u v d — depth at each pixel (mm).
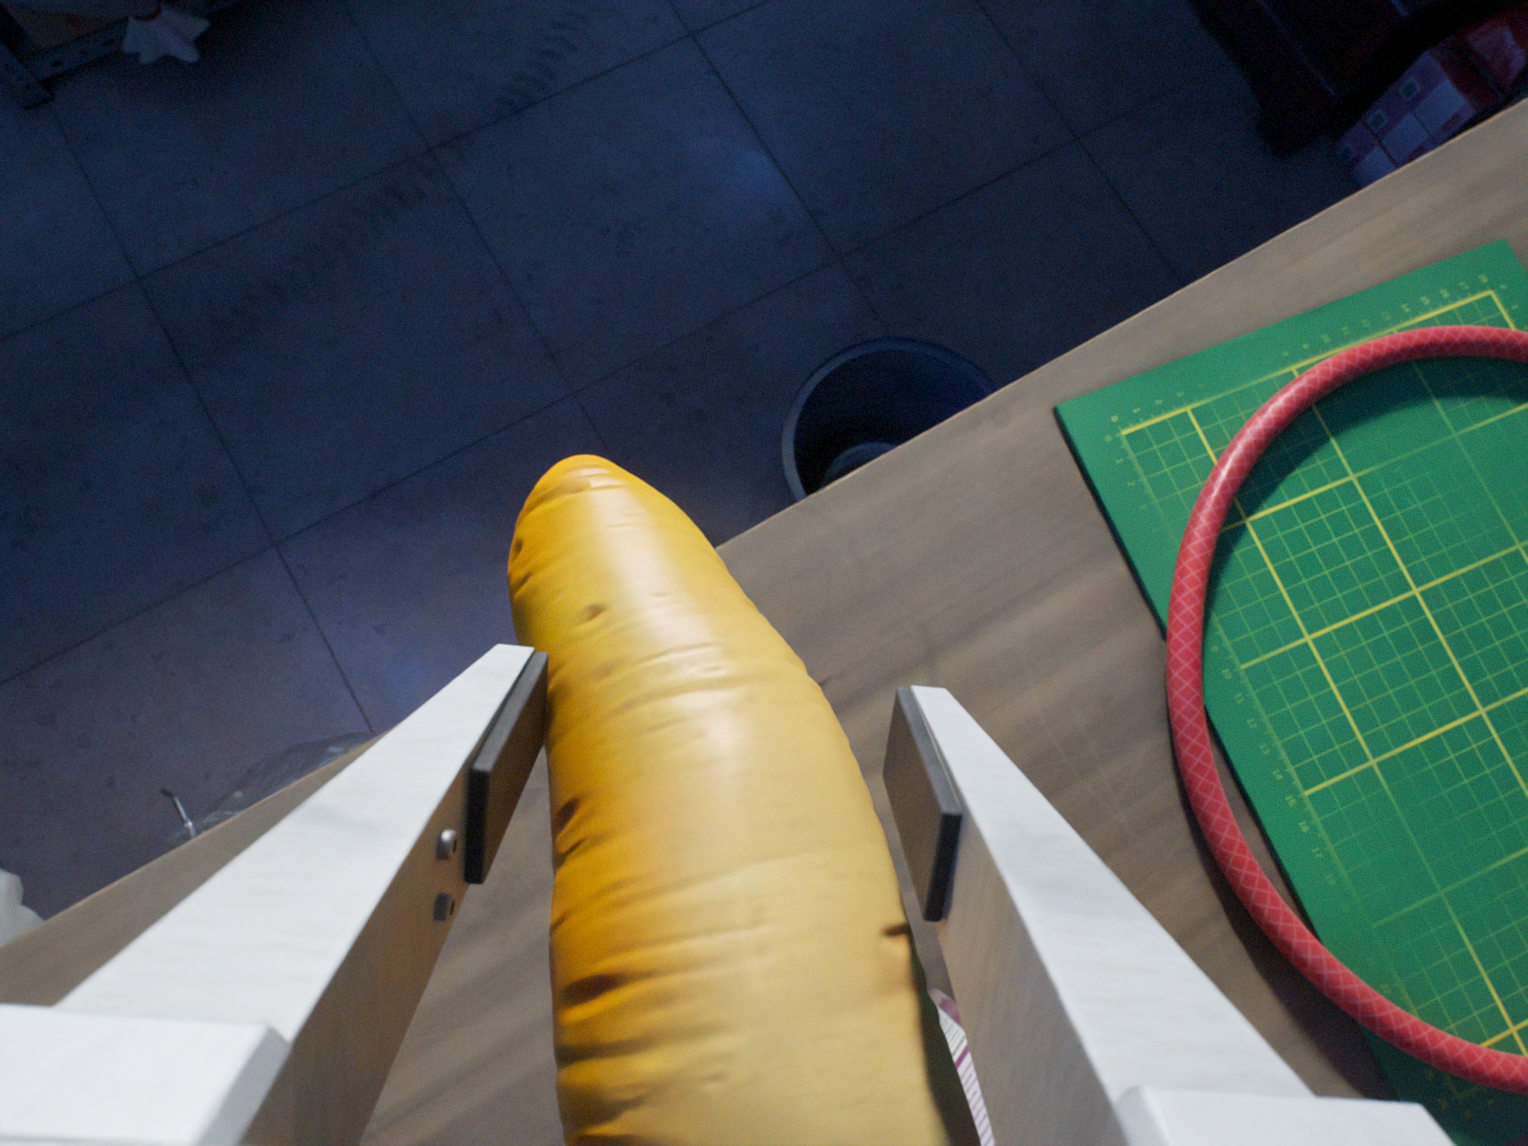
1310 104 1510
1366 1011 337
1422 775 369
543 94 1532
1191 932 353
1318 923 354
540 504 149
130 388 1373
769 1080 98
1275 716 370
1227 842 350
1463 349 403
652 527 141
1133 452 391
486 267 1457
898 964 111
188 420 1369
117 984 61
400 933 79
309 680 1301
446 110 1512
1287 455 396
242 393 1384
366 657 1313
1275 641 377
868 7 1617
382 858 77
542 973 333
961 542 380
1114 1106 59
